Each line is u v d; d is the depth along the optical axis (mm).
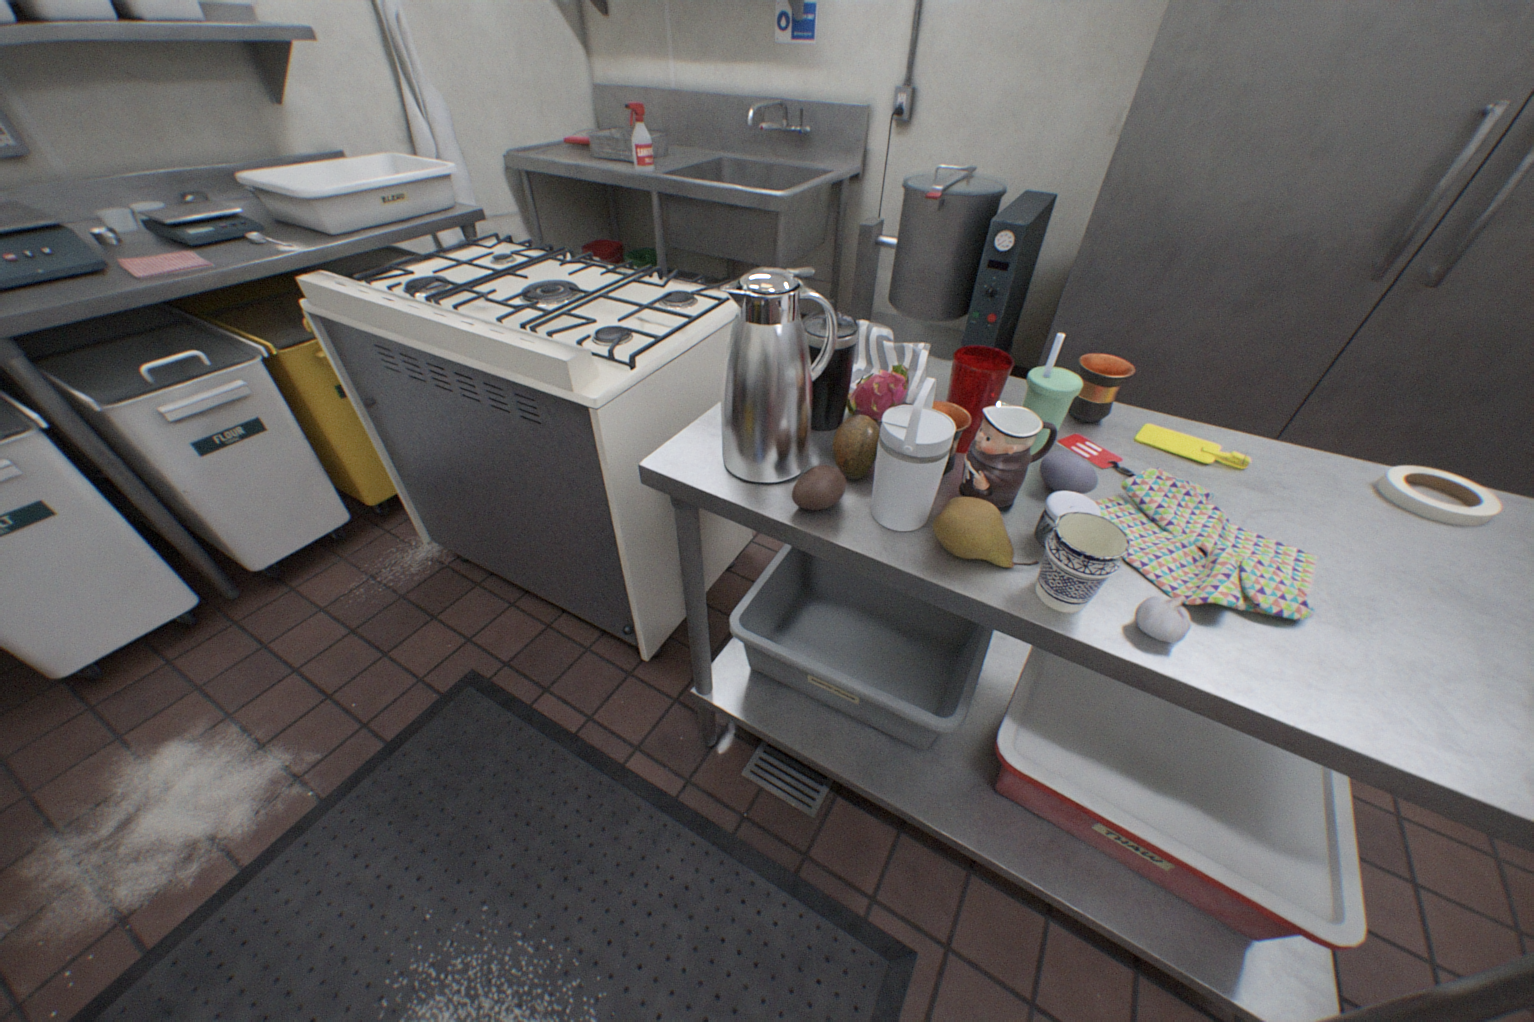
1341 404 1589
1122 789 988
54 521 1386
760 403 769
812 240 2635
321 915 1191
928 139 2465
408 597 1843
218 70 1953
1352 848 920
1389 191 1342
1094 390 953
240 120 2032
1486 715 586
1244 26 1315
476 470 1464
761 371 746
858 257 2425
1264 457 921
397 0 2290
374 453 1958
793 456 836
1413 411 1527
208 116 1967
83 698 1571
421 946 1151
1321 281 1475
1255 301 1558
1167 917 1001
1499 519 812
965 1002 1103
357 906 1202
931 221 2096
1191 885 968
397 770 1413
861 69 2450
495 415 1273
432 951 1145
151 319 1751
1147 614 636
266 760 1442
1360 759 558
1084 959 1156
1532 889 1270
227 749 1463
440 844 1289
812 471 787
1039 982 1128
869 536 773
